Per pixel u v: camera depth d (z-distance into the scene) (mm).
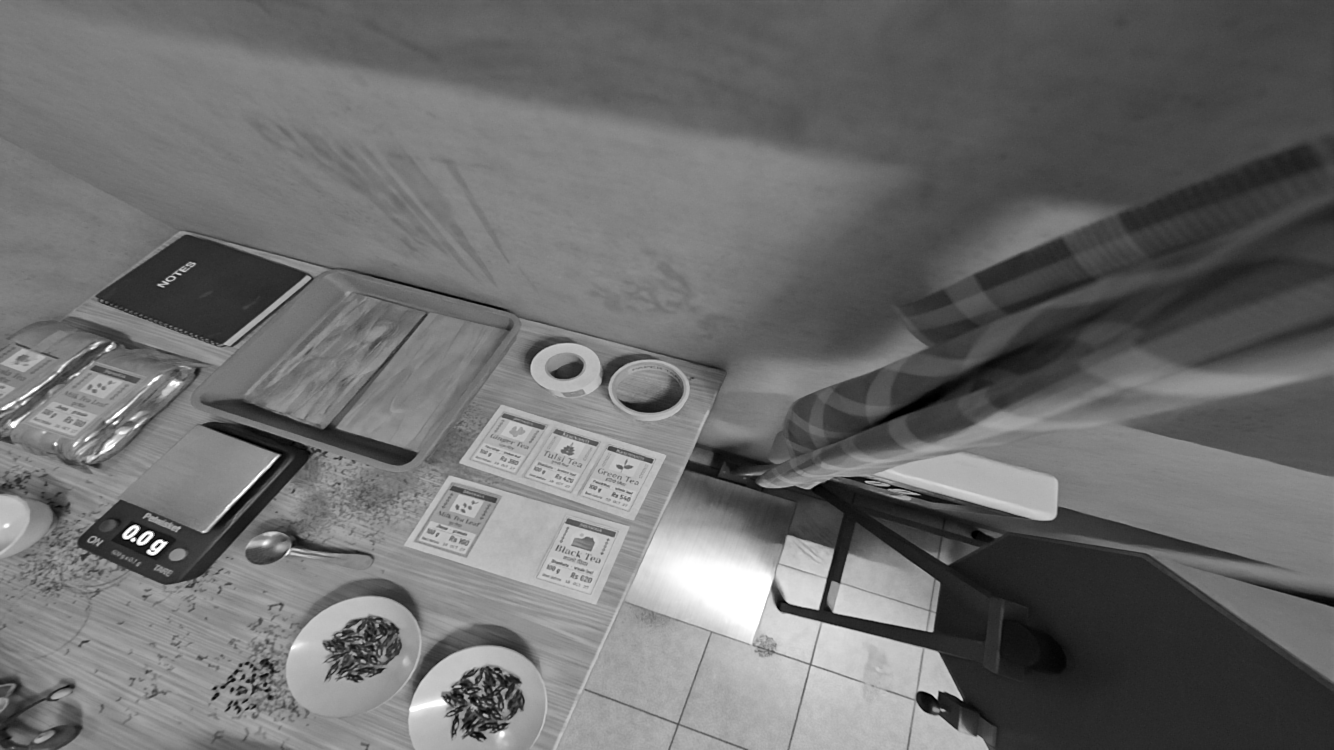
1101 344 121
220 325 399
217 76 189
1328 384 174
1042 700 435
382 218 287
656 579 952
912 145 125
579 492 339
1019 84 102
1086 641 422
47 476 346
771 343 302
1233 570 640
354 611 295
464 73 147
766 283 225
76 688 282
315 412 364
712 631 907
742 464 1169
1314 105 90
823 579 1040
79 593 307
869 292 205
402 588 310
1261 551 476
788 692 937
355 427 359
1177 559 689
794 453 322
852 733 905
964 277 175
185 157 284
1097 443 307
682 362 396
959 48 98
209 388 348
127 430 351
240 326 399
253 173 277
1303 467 251
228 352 399
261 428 330
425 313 411
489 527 328
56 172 388
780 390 410
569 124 156
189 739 270
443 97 161
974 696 504
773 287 226
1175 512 424
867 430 216
